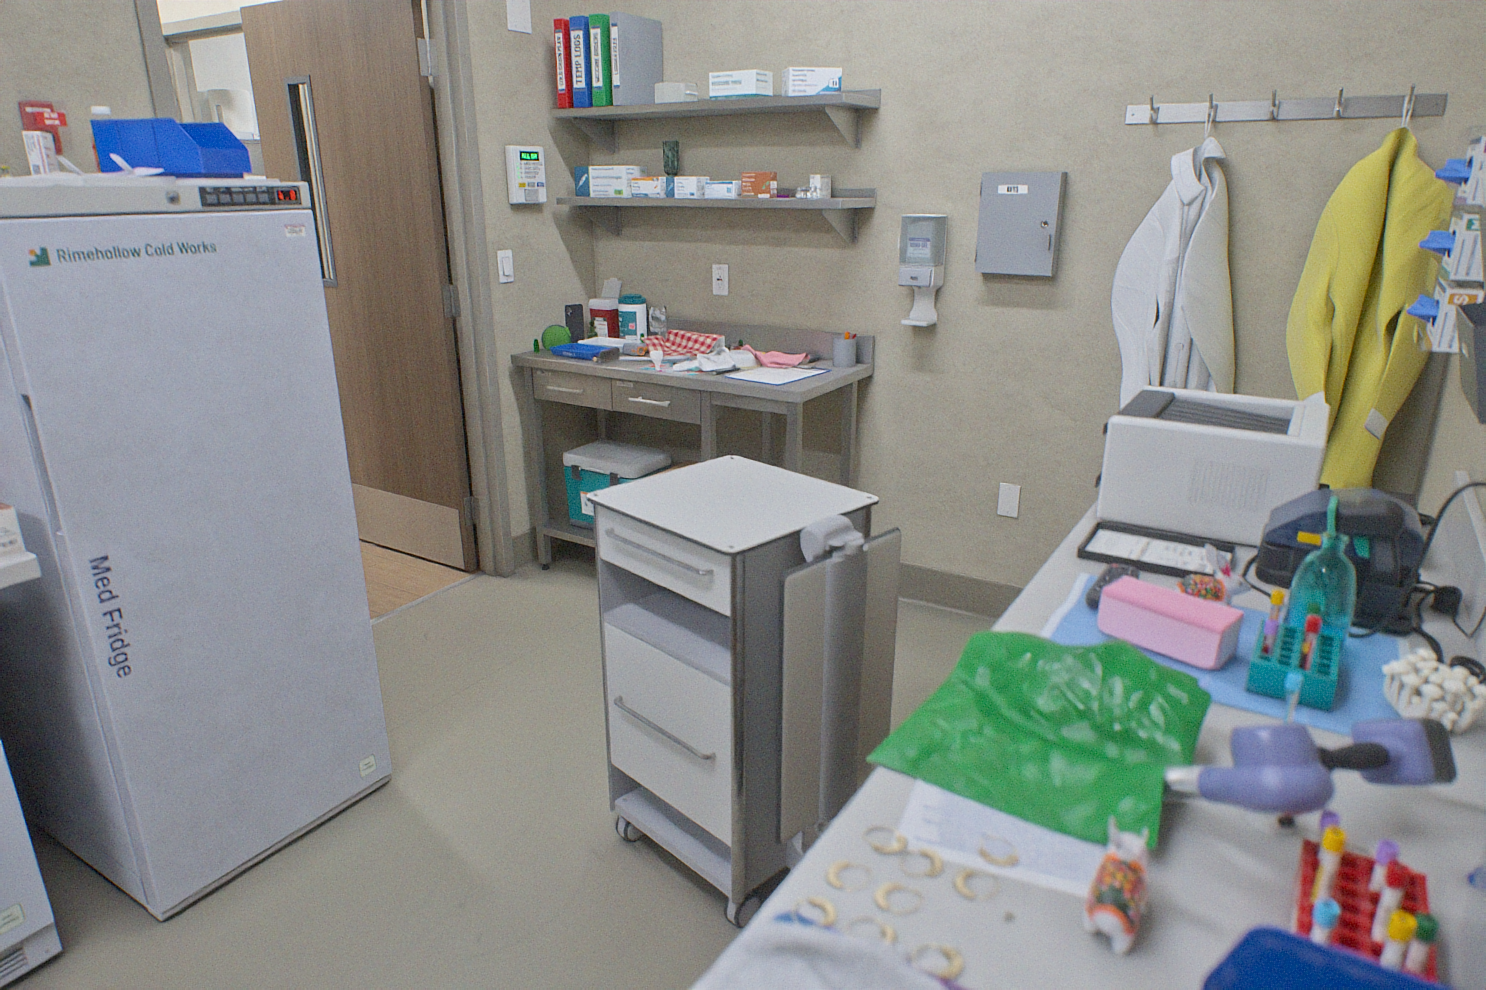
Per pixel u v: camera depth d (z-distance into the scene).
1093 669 1.125
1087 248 2.848
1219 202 2.543
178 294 1.791
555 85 3.523
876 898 0.869
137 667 1.845
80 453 1.694
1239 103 2.536
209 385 1.871
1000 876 0.899
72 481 1.691
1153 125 2.664
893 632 1.924
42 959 1.866
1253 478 1.659
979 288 3.057
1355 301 2.349
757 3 3.195
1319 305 2.383
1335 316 2.366
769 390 2.950
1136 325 2.825
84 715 1.892
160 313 1.769
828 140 3.194
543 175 3.487
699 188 3.309
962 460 3.253
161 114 2.380
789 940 0.792
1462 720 1.117
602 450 3.693
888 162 3.104
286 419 2.025
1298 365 2.455
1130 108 2.679
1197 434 1.689
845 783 1.899
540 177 3.476
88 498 1.718
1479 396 1.471
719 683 1.799
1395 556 1.369
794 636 1.694
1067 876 0.898
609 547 1.969
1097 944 0.818
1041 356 3.011
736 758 1.815
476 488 3.679
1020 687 1.163
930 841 0.947
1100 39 2.676
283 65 3.530
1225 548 1.665
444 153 3.280
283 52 3.510
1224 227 2.567
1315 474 1.607
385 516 3.965
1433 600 1.446
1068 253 2.881
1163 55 2.604
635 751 2.081
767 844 1.963
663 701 1.954
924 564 3.444
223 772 2.040
